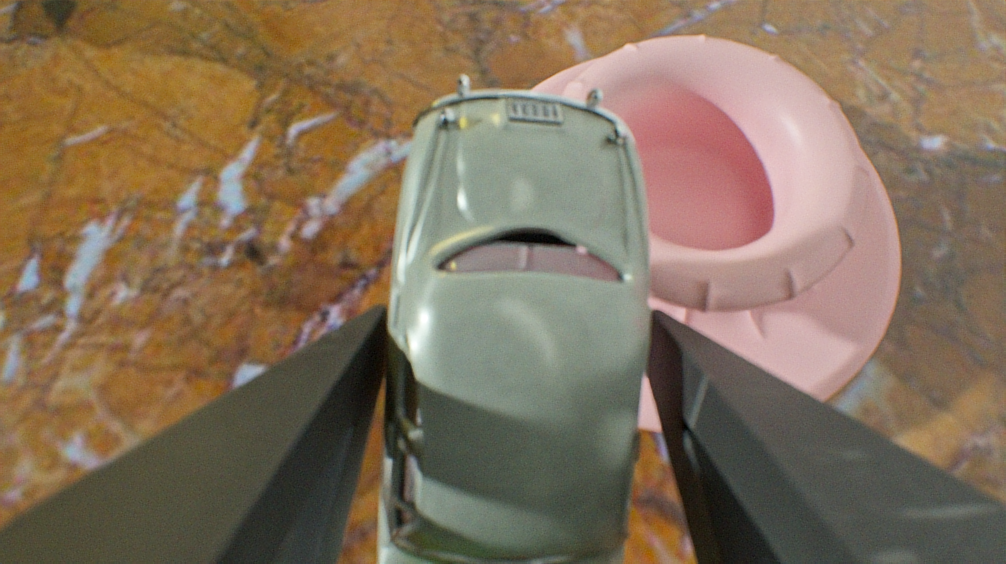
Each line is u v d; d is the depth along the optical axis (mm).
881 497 67
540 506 95
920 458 73
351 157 186
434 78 197
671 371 104
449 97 109
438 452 93
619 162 107
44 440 154
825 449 75
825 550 64
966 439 156
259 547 66
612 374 96
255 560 66
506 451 93
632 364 97
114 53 200
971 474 153
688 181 171
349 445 96
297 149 187
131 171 183
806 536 68
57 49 200
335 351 94
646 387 148
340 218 178
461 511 94
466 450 93
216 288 170
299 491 77
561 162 103
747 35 205
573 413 94
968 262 175
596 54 201
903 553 60
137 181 182
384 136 189
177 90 194
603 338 95
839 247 136
